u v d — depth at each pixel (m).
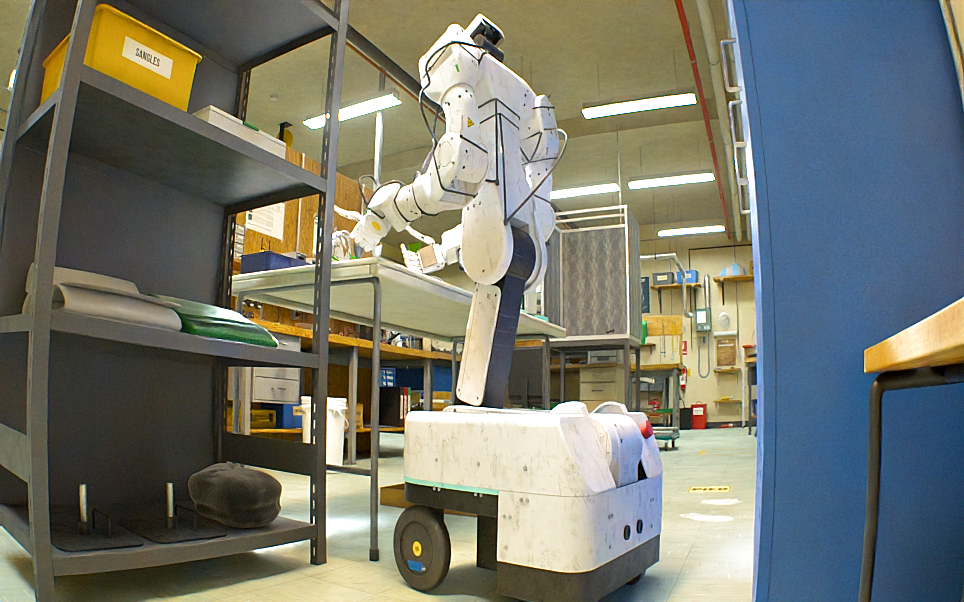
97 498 1.469
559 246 6.260
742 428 10.023
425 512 1.481
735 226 10.087
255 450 1.835
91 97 1.161
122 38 1.146
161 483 1.696
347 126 7.879
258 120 7.592
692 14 5.156
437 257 2.200
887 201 0.832
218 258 1.976
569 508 1.215
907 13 0.819
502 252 1.576
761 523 0.889
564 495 1.223
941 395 0.750
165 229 1.768
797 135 0.923
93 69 1.049
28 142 1.292
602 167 9.083
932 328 0.423
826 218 0.888
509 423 1.333
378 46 6.011
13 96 1.236
